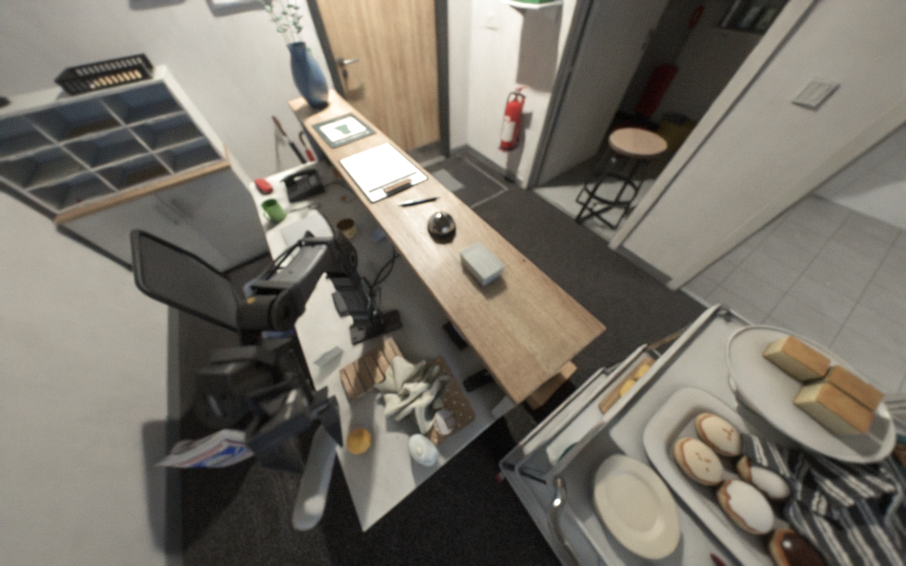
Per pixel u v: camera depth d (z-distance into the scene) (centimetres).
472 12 207.6
